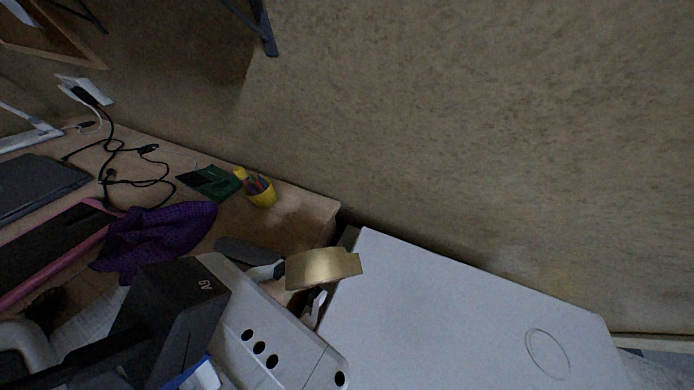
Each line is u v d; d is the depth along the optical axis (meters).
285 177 0.536
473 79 0.189
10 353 0.064
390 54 0.202
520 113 0.195
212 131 0.502
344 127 0.306
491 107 0.202
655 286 0.297
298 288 0.172
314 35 0.218
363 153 0.334
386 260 0.310
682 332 0.355
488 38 0.163
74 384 0.056
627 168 0.194
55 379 0.053
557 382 0.214
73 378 0.055
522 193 0.266
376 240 0.335
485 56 0.173
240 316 0.142
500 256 0.406
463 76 0.191
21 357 0.066
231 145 0.520
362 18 0.188
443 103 0.218
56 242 0.369
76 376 0.055
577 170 0.215
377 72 0.221
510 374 0.218
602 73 0.152
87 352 0.060
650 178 0.193
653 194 0.203
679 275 0.265
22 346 0.067
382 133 0.285
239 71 0.305
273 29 0.232
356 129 0.299
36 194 0.445
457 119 0.225
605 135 0.181
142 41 0.344
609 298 0.365
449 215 0.369
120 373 0.253
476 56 0.175
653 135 0.168
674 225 0.218
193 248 0.380
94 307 0.306
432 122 0.240
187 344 0.078
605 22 0.134
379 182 0.379
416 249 0.324
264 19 0.223
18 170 0.504
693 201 0.193
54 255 0.350
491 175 0.264
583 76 0.158
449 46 0.178
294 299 0.408
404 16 0.174
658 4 0.121
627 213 0.229
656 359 0.803
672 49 0.131
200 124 0.499
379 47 0.201
